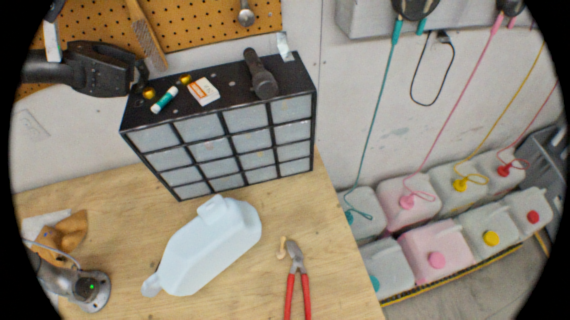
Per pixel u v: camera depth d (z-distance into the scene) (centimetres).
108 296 52.2
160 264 46.8
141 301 52.4
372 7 46.2
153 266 57.4
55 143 63.1
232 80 51.5
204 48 54.9
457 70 79.7
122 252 59.7
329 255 57.4
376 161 115.7
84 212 66.0
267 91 45.3
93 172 76.3
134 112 47.3
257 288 53.7
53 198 70.5
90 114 59.7
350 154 105.3
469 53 74.6
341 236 59.9
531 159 136.1
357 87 75.8
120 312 50.7
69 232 62.9
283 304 51.5
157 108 45.8
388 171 127.3
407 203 108.5
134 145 48.5
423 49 63.5
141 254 59.3
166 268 45.6
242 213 51.1
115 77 41.1
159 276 46.7
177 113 46.2
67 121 59.0
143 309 51.3
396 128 98.3
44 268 38.1
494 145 138.0
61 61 39.0
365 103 82.3
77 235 60.4
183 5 44.6
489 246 97.3
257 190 69.1
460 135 116.6
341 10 51.1
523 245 133.7
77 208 68.0
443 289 125.4
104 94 42.3
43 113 54.8
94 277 53.6
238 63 55.3
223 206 47.8
